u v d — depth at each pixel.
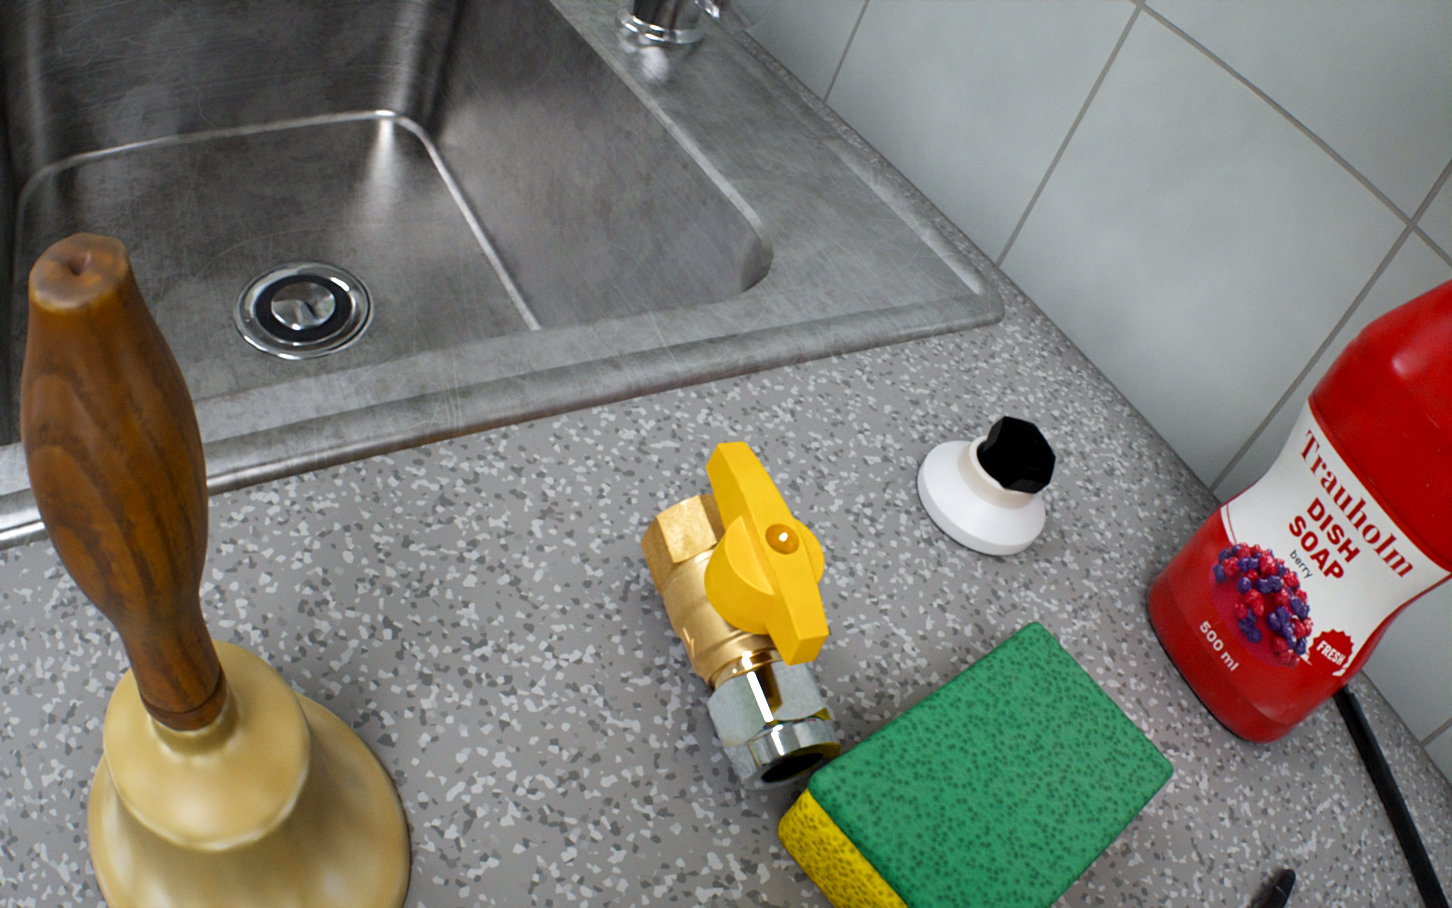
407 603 0.245
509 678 0.242
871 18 0.504
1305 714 0.300
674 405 0.334
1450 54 0.285
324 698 0.217
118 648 0.198
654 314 0.359
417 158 0.669
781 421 0.347
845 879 0.217
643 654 0.263
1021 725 0.244
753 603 0.232
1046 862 0.216
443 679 0.234
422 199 0.638
